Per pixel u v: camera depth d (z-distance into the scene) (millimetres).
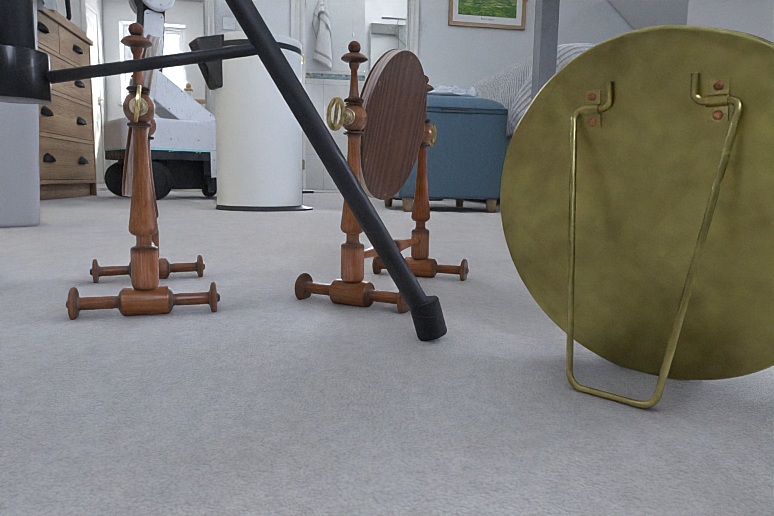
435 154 2058
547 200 382
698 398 324
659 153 326
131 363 368
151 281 488
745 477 238
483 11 4430
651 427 285
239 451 253
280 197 1998
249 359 380
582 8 4584
